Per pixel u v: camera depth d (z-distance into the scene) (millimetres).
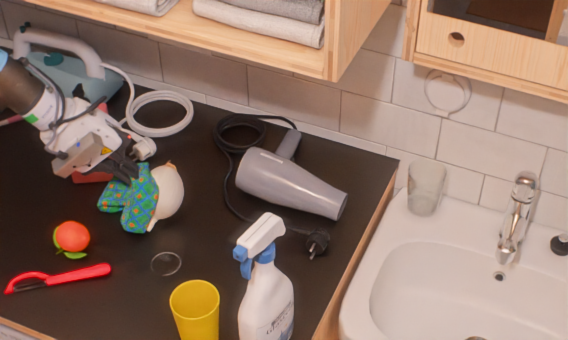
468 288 1540
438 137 1498
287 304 1176
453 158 1515
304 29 1005
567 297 1457
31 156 1520
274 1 997
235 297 1304
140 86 1691
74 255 1343
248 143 1577
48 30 1689
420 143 1521
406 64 1413
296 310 1291
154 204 1355
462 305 1546
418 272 1542
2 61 1137
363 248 1488
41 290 1292
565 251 1469
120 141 1282
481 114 1425
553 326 1502
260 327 1141
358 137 1571
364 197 1485
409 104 1469
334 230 1421
